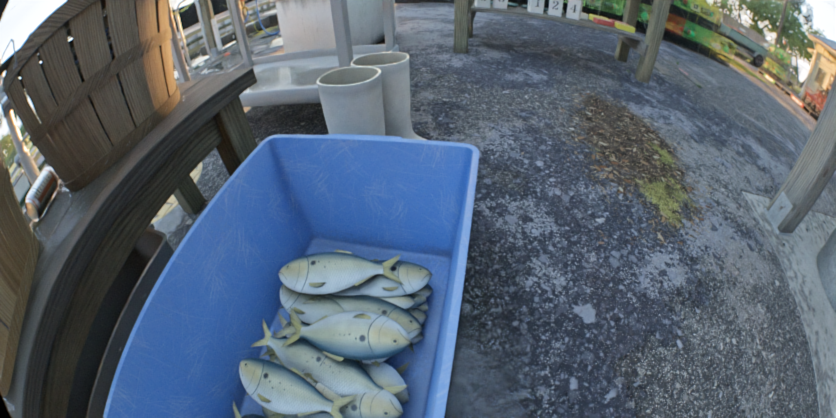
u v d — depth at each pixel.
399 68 0.622
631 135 1.122
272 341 0.439
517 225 0.759
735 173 0.984
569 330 0.555
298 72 1.096
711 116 1.435
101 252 0.231
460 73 1.512
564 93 1.376
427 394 0.463
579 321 0.568
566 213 0.790
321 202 0.626
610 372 0.482
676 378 0.446
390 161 0.534
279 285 0.574
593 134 1.101
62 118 0.147
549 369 0.499
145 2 0.219
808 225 0.738
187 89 0.471
